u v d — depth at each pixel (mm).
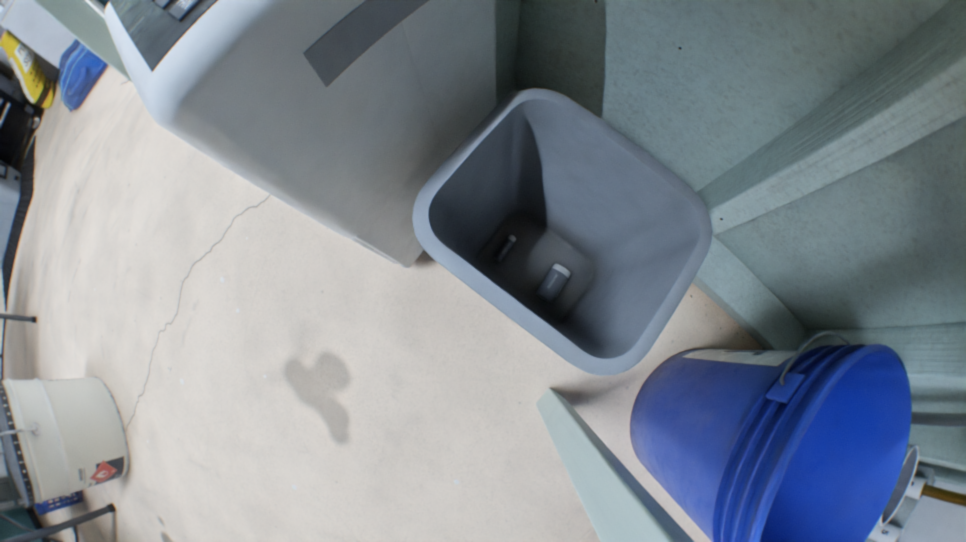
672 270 295
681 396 410
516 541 504
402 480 520
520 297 567
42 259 558
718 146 386
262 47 114
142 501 464
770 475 195
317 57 146
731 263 547
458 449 531
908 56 93
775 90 256
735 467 243
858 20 125
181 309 555
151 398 519
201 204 591
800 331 529
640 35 323
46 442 212
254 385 538
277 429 526
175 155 611
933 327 224
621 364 264
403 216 392
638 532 146
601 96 466
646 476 524
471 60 278
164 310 553
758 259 505
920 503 240
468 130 383
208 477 499
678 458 350
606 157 320
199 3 89
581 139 322
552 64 470
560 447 331
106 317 542
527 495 519
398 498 514
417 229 279
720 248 551
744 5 204
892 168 191
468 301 569
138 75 87
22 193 597
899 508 268
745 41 237
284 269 572
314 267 574
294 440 524
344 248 580
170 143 617
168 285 562
